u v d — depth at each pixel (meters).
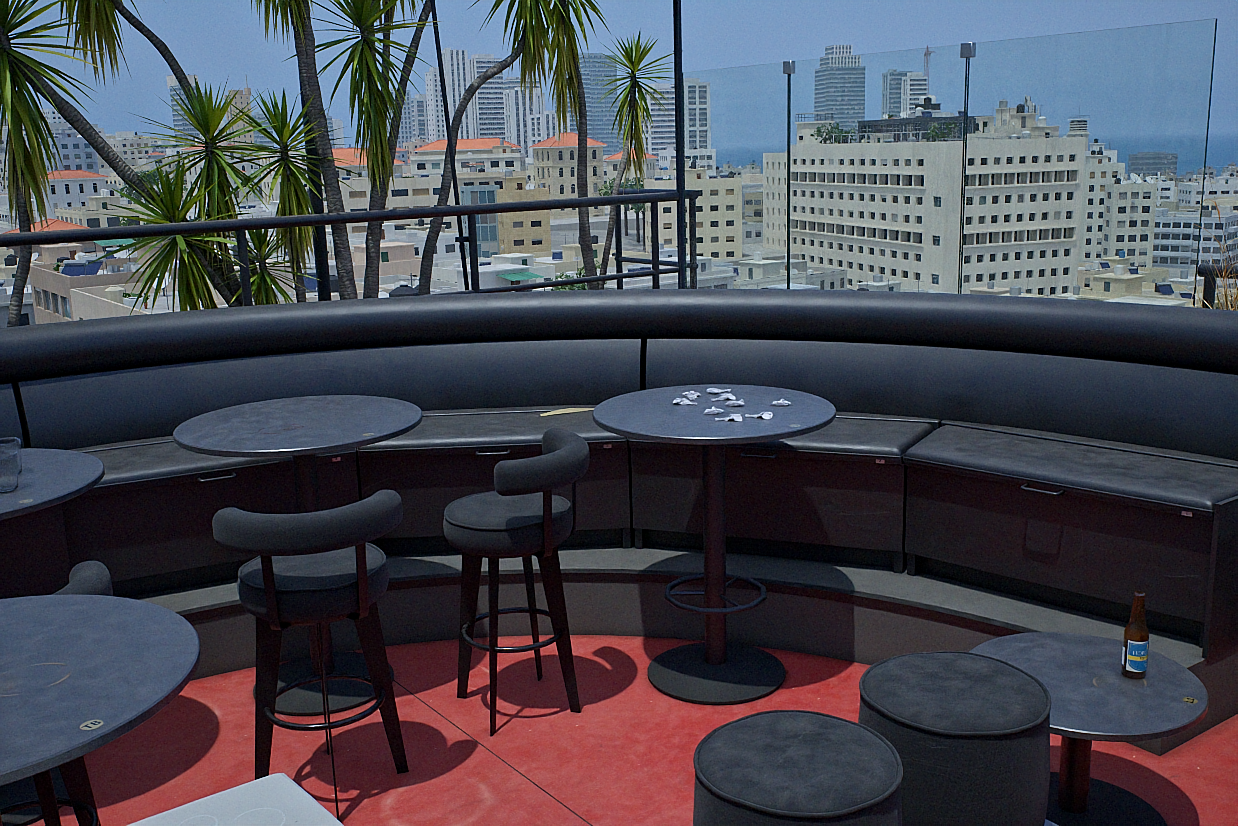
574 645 4.396
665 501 4.570
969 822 2.459
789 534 4.423
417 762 3.591
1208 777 3.375
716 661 4.076
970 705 2.518
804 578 4.306
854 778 2.243
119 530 4.204
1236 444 3.854
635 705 3.912
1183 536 3.590
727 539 4.590
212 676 4.228
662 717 3.825
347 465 4.521
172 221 5.521
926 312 4.547
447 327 4.961
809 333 4.785
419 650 4.394
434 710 3.923
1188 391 3.985
